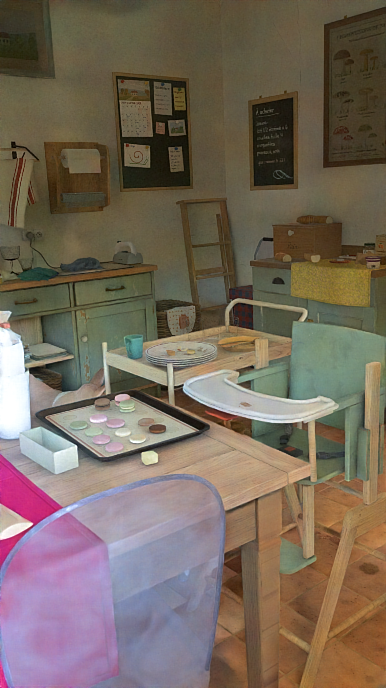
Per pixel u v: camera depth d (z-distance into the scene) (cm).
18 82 378.9
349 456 174.8
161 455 144.7
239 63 455.1
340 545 175.2
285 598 211.8
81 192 406.0
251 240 477.9
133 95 426.8
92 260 388.0
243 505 133.6
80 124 407.6
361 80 378.3
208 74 463.1
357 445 176.2
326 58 393.7
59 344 393.4
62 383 400.1
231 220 491.5
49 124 394.8
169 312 418.8
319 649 171.6
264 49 434.4
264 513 136.7
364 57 374.0
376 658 183.4
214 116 472.4
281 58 424.1
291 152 431.0
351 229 404.2
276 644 147.2
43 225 402.9
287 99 425.5
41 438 152.6
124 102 423.5
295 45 413.1
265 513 136.9
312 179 421.8
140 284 398.3
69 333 379.7
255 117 451.4
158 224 456.9
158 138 444.4
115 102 418.7
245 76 452.8
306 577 222.6
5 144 379.9
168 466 138.8
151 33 428.8
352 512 175.9
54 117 396.1
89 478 134.6
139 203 444.2
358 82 380.2
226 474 133.7
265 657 145.7
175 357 221.4
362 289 338.6
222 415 167.3
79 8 394.9
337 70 390.3
